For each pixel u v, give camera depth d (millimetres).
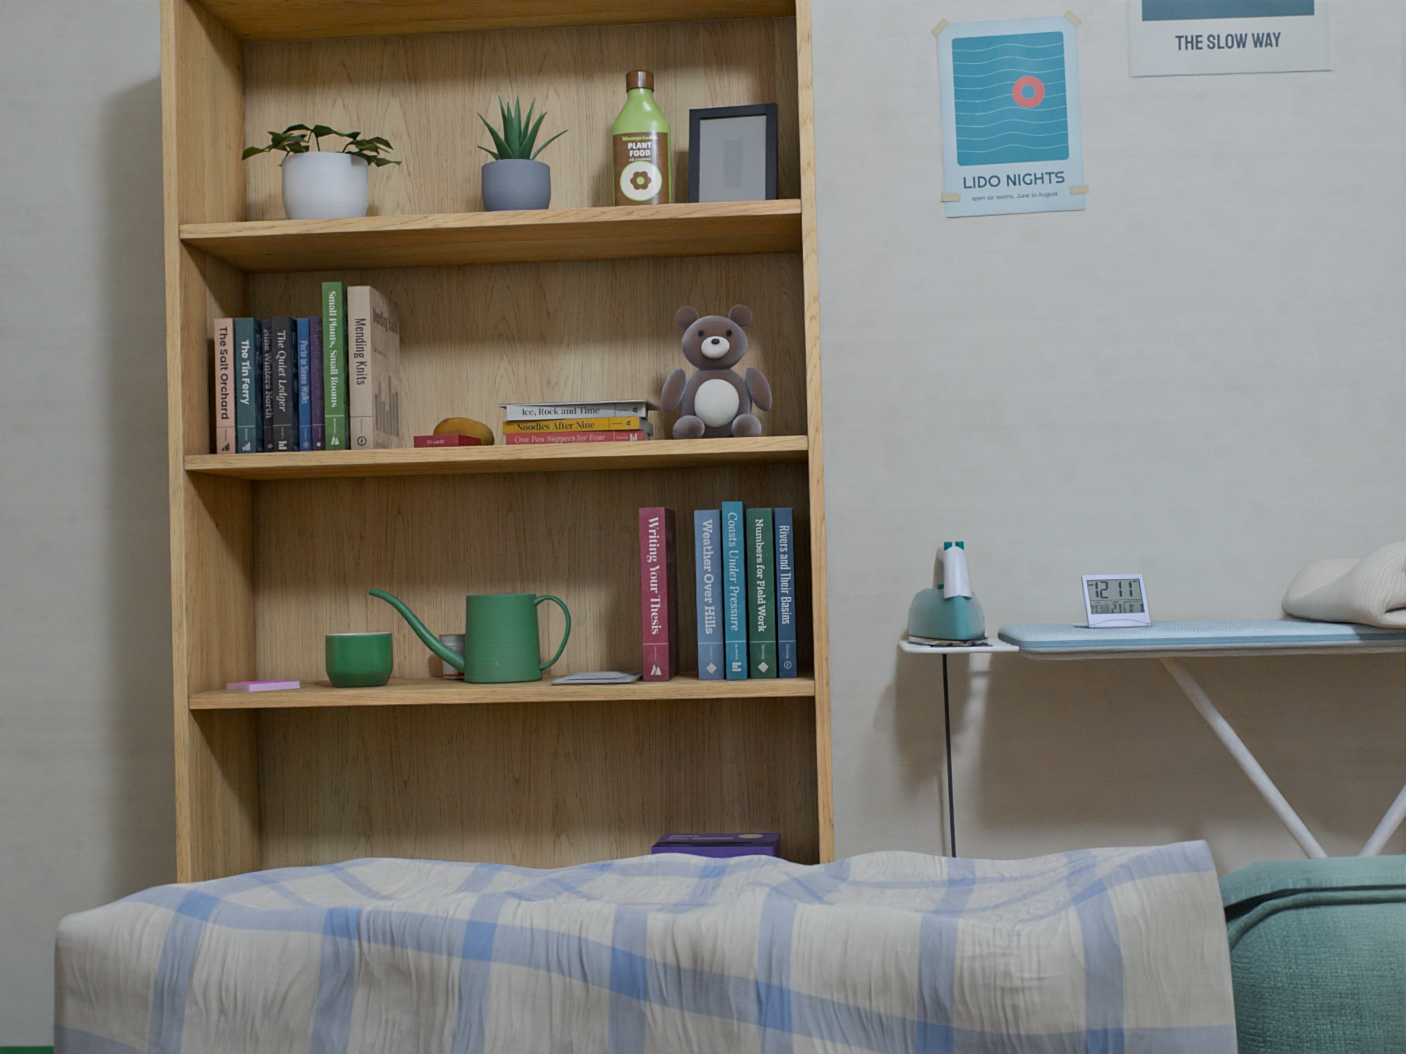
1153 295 2606
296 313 2671
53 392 2724
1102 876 825
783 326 2617
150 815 2700
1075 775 2600
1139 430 2604
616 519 2629
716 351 2409
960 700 2614
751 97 2627
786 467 2612
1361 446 2580
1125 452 2604
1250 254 2597
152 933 827
